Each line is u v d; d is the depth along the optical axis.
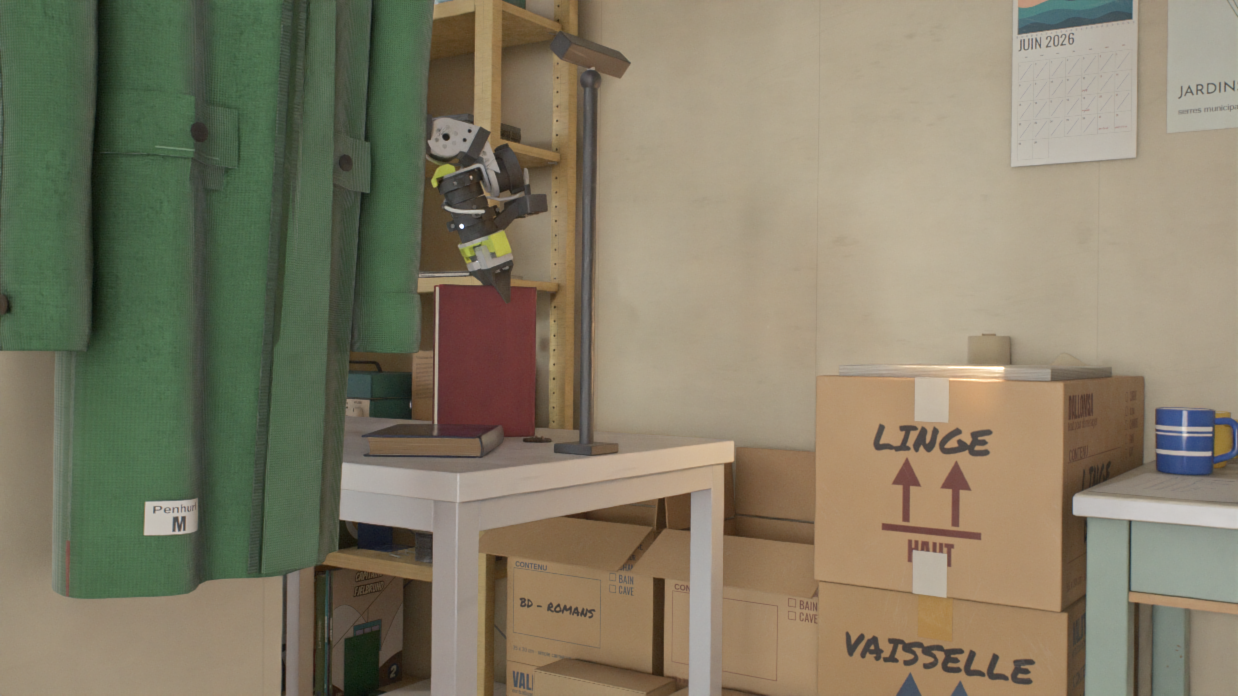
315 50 0.809
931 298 2.190
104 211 0.723
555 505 1.375
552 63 2.687
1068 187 2.055
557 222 2.593
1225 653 1.912
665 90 2.518
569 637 2.278
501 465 1.305
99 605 0.832
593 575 2.248
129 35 0.721
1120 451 1.808
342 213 0.878
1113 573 1.464
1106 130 2.015
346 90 0.871
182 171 0.734
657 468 1.539
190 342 0.743
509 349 1.712
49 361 0.799
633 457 1.492
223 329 0.784
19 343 0.663
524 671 2.339
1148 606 1.977
